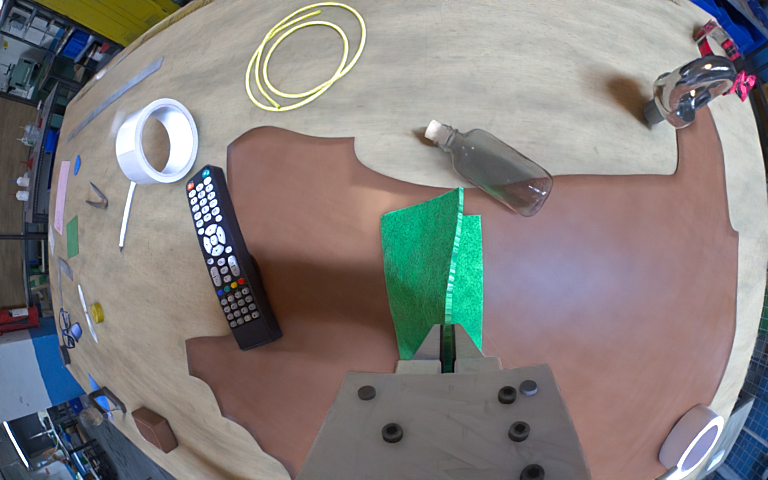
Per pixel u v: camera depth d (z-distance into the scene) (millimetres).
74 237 380
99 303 343
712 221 151
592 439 176
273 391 249
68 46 1128
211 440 275
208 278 270
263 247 252
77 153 397
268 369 250
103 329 343
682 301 161
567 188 198
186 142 273
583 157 196
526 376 76
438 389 80
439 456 55
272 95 259
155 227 295
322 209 240
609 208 188
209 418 274
